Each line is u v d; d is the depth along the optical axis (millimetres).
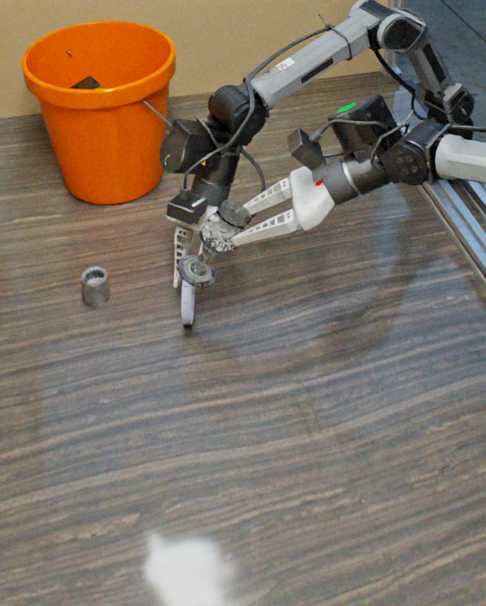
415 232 1341
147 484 938
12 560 859
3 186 1434
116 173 1343
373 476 951
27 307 1180
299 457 972
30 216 1362
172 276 1241
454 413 1030
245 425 1010
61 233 1325
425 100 1413
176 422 1012
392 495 930
